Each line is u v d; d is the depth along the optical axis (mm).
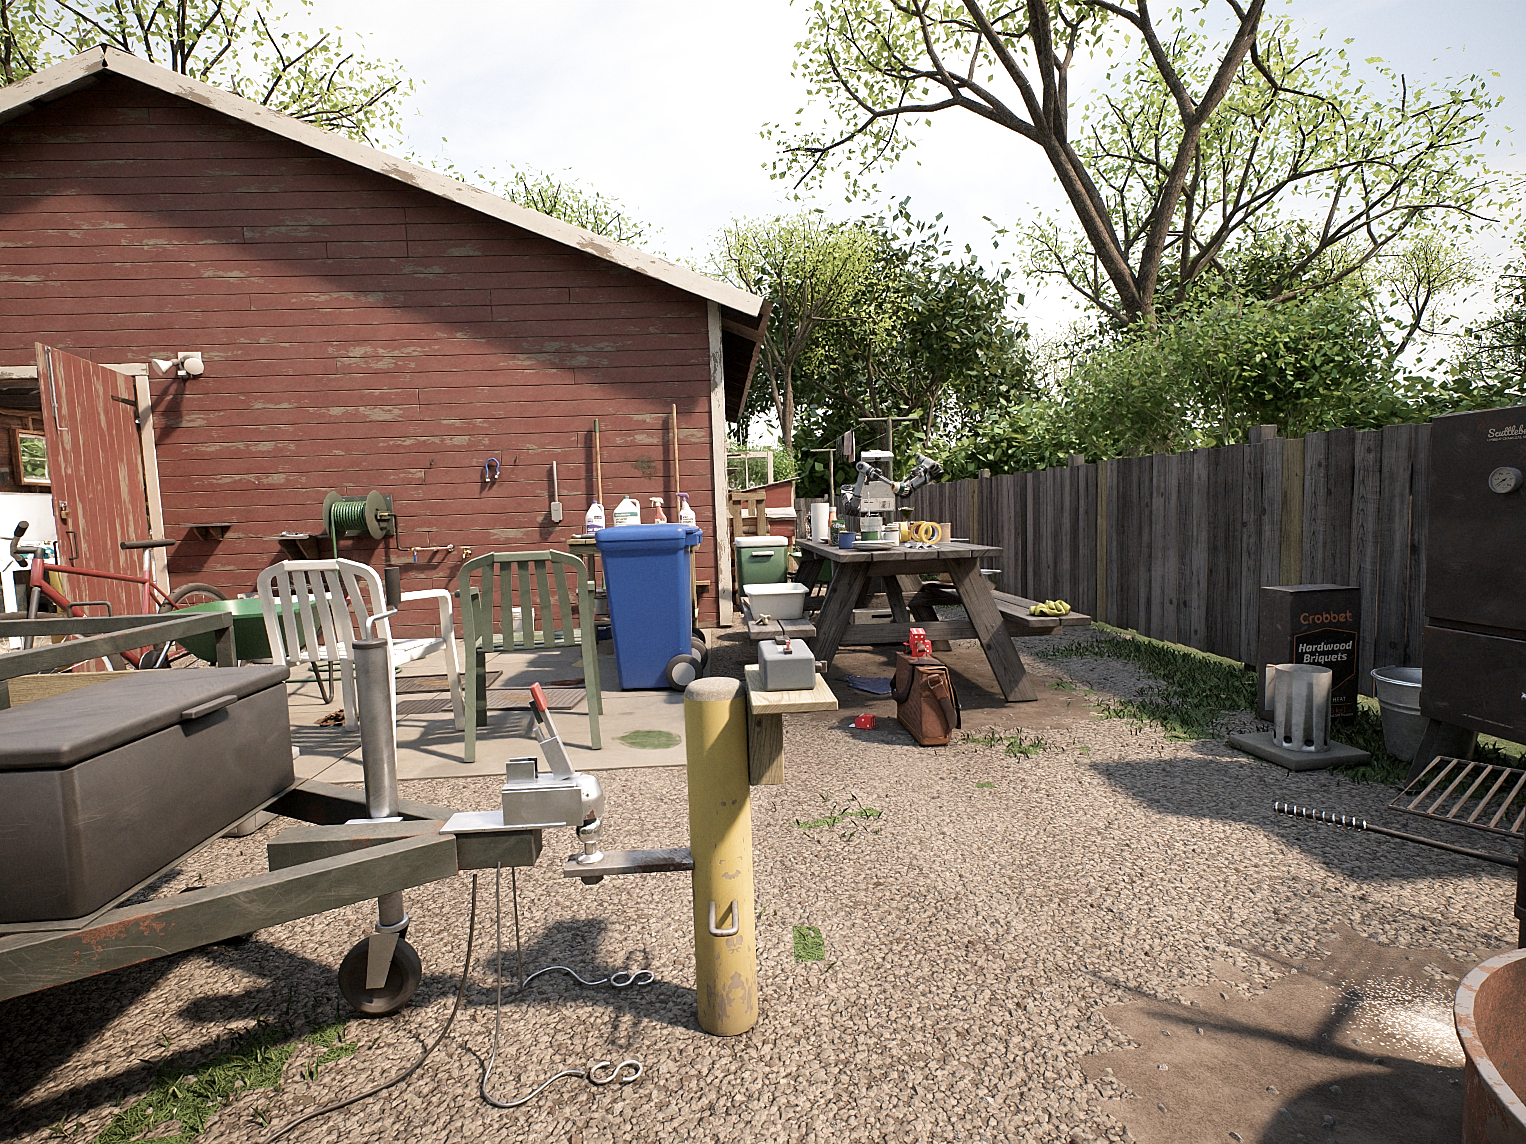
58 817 1064
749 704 1367
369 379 5942
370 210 5838
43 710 1263
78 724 1161
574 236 5675
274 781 1545
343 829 1376
